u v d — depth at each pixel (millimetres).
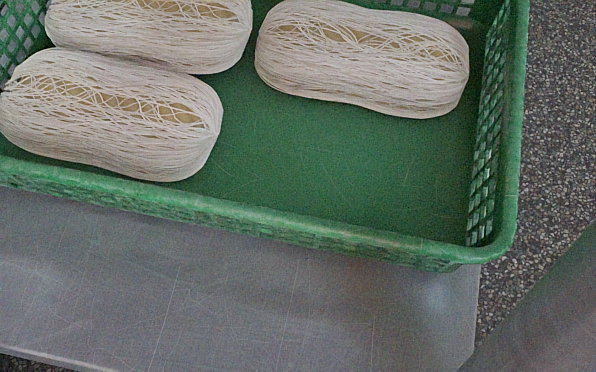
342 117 501
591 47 823
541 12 855
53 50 493
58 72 475
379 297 430
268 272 439
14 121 458
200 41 492
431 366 407
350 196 466
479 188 436
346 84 479
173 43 494
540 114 772
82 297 432
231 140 491
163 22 505
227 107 507
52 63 481
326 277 437
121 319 424
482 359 247
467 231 437
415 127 496
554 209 708
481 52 524
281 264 442
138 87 468
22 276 440
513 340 211
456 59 484
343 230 372
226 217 419
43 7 535
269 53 489
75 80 470
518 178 390
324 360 409
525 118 769
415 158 482
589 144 750
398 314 424
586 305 161
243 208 380
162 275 439
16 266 443
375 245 375
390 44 491
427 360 409
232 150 487
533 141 752
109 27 500
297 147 487
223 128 497
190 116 462
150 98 463
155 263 443
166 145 446
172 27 499
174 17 501
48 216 462
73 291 434
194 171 464
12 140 473
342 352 412
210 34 497
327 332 418
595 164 736
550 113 772
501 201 385
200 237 453
